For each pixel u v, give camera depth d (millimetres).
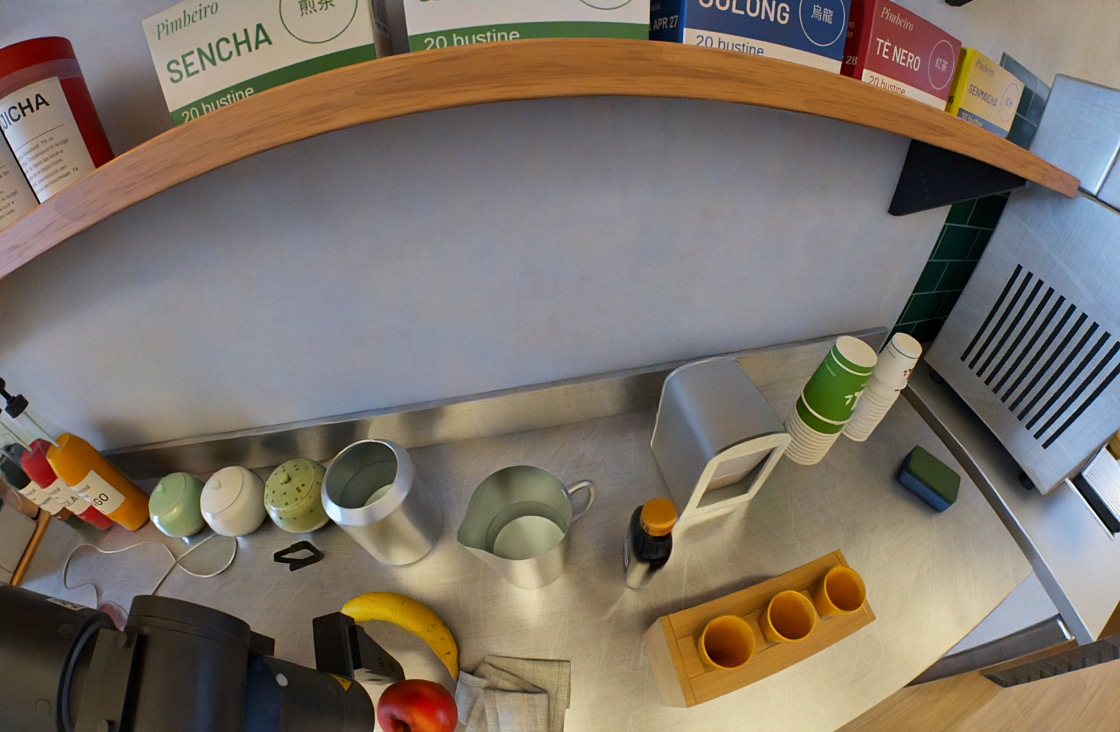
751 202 392
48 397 324
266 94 103
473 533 357
